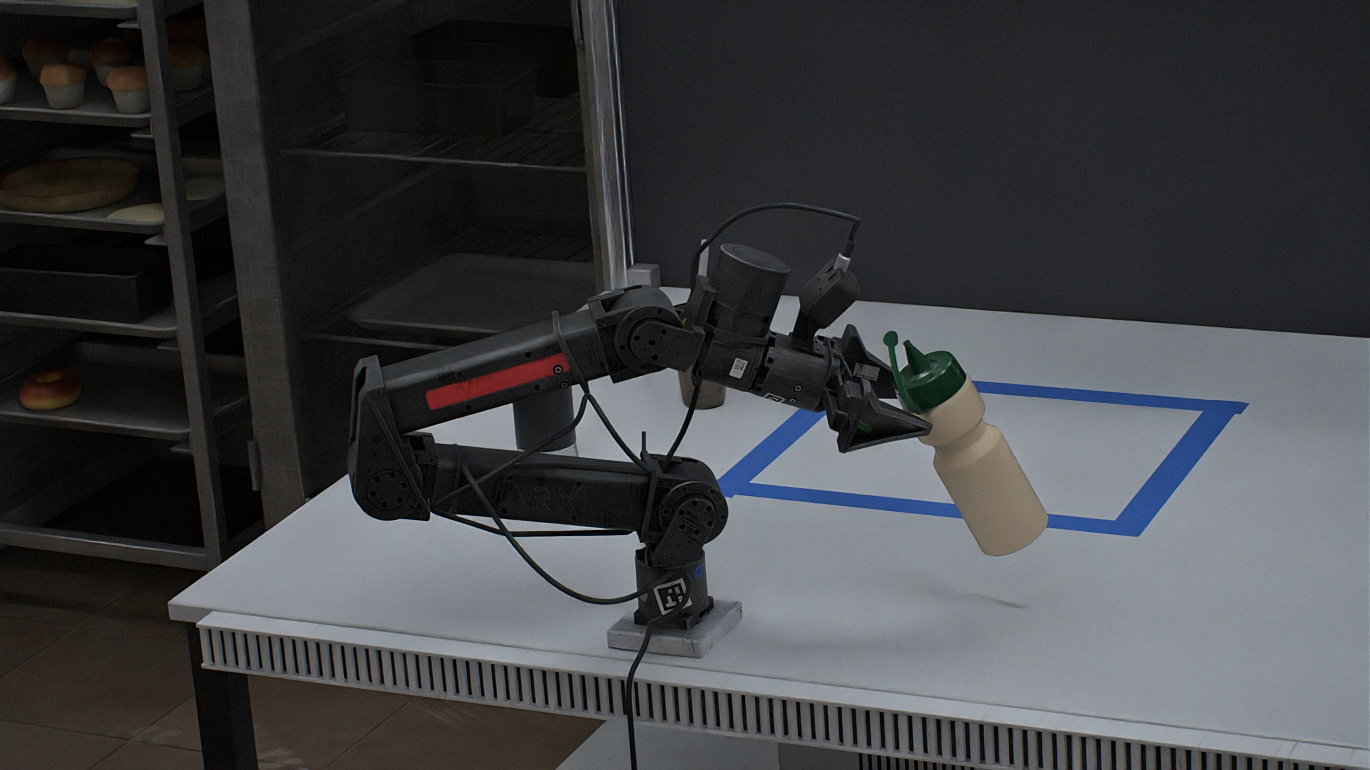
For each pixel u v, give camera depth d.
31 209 4.887
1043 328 3.775
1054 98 3.730
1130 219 3.741
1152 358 3.660
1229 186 3.683
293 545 3.321
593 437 3.546
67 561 5.292
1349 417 3.457
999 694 2.900
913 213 3.843
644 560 3.026
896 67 3.793
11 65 4.873
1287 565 3.116
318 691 4.777
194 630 3.221
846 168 3.858
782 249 3.925
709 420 3.571
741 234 3.939
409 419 2.933
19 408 5.044
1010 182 3.784
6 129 5.268
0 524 5.049
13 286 4.926
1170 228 3.726
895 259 3.871
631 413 3.607
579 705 3.023
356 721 4.675
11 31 5.258
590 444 3.528
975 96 3.767
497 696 3.057
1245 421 3.466
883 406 2.960
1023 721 2.855
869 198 3.859
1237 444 3.408
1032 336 3.752
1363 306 3.667
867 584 3.139
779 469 3.426
